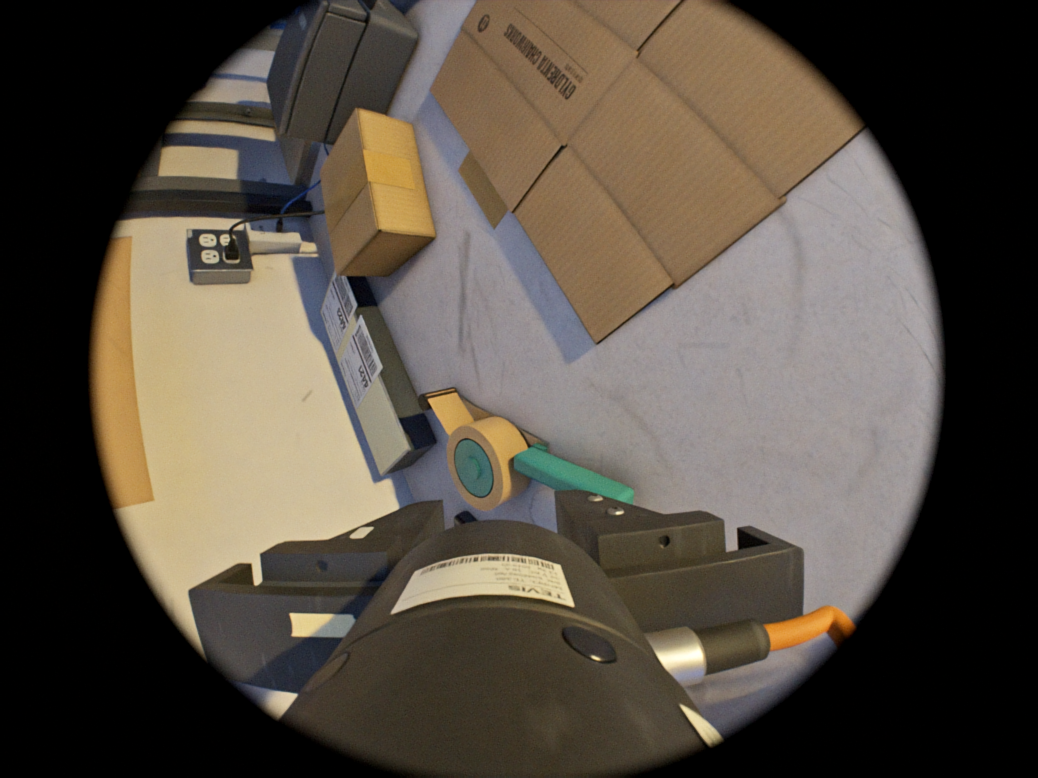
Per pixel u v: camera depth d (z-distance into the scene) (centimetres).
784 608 7.8
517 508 48.5
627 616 5.4
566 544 7.4
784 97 21.6
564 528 14.6
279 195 87.3
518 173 39.1
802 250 23.5
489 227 44.5
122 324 38.4
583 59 31.5
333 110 51.9
